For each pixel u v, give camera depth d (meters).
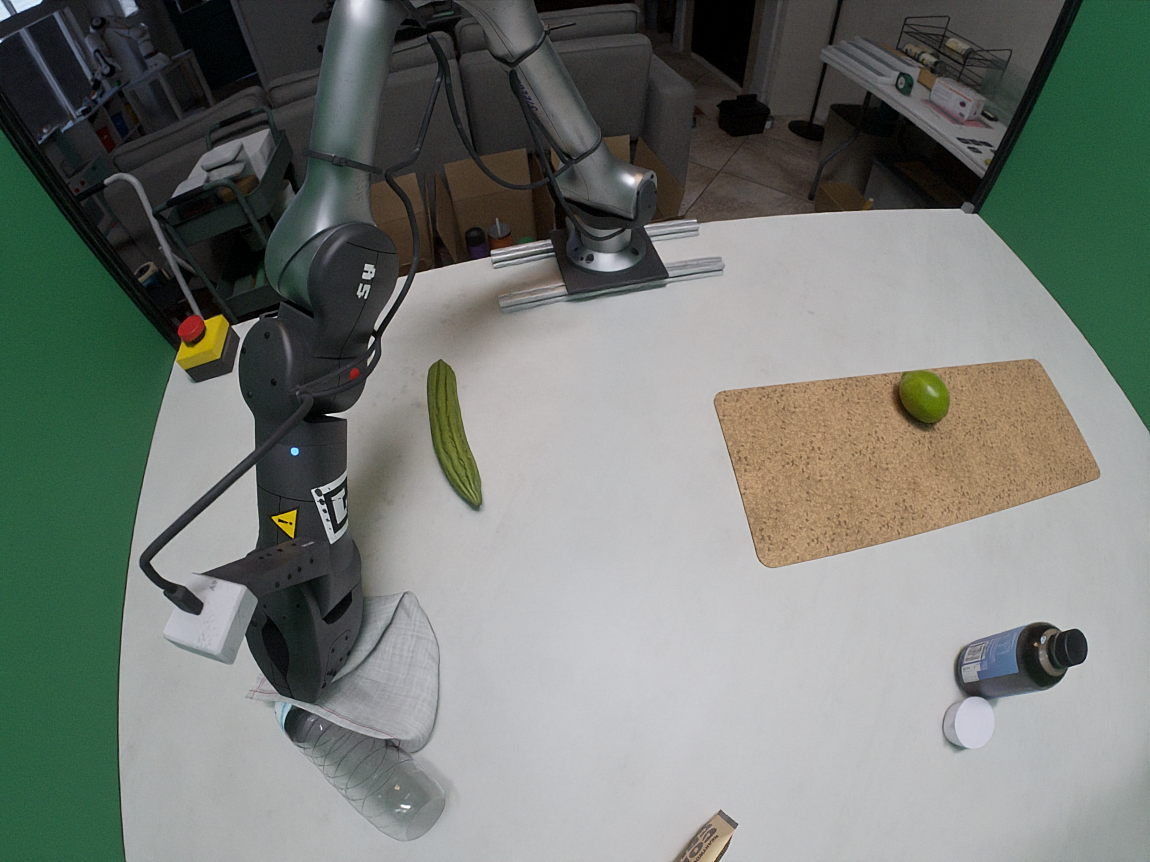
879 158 1.894
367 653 0.381
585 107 0.407
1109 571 0.403
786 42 2.298
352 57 0.207
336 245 0.248
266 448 0.178
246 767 0.345
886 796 0.324
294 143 1.382
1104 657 0.352
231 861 0.293
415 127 1.489
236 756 0.350
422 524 0.479
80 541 0.379
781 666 0.397
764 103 2.689
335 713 0.330
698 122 2.643
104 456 0.444
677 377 0.564
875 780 0.334
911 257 0.685
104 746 0.318
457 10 3.392
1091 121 0.461
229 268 1.391
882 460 0.497
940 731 0.348
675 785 0.349
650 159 1.595
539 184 0.409
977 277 0.666
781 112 2.723
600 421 0.537
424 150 1.573
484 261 0.682
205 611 0.179
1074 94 0.469
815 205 2.134
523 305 0.621
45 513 0.336
